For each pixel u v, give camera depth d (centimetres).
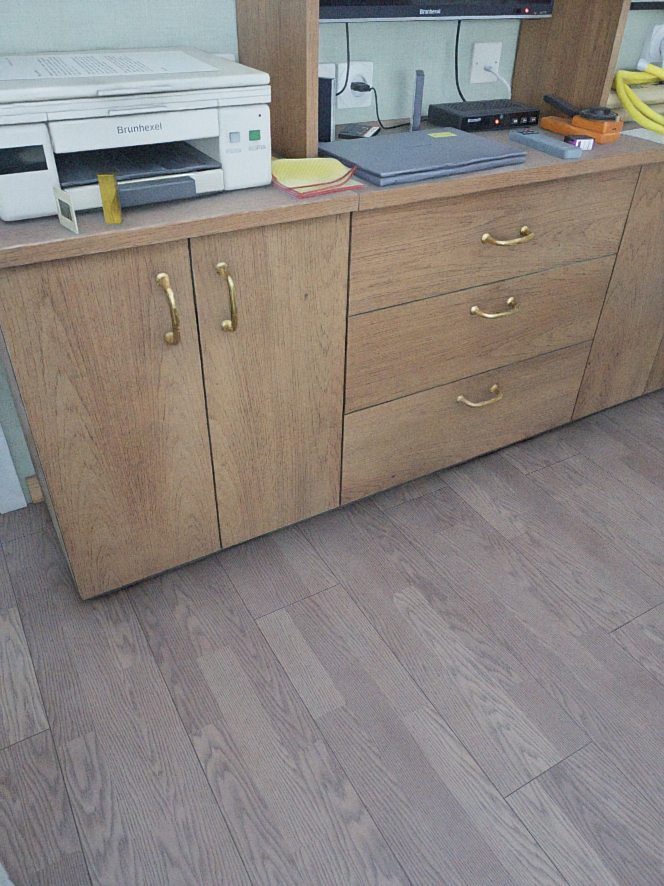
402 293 125.3
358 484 147.7
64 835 100.1
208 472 124.6
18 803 103.6
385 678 122.8
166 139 95.6
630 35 173.3
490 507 160.5
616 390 180.5
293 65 111.3
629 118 153.5
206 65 101.9
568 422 188.7
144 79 91.4
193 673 122.5
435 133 131.4
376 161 114.1
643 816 104.6
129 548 124.7
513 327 146.0
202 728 114.1
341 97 141.3
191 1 120.3
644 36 175.7
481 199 122.9
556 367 161.5
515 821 103.4
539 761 111.1
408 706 118.4
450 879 96.8
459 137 129.5
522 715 117.6
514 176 121.1
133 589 137.7
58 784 106.0
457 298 133.0
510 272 136.6
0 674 121.3
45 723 114.1
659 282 164.3
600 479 170.0
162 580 139.8
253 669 123.5
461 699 119.8
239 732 113.7
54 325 96.1
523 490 165.8
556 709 118.7
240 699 118.6
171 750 110.9
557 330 154.2
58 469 108.6
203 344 109.8
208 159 103.3
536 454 177.6
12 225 91.8
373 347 128.8
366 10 125.0
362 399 134.6
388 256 119.2
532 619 134.3
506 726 115.9
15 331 93.8
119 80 90.3
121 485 116.4
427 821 103.1
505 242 126.1
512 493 164.8
